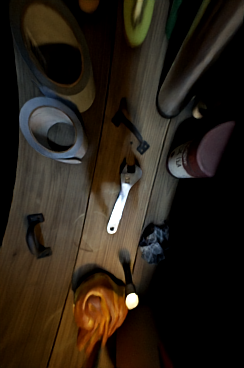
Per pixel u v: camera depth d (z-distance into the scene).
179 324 0.325
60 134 0.254
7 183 0.766
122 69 0.253
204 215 0.288
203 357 0.286
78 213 0.280
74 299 0.275
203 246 0.278
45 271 0.289
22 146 0.250
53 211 0.273
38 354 0.310
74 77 0.246
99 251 0.298
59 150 0.258
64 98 0.214
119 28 0.246
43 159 0.257
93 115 0.256
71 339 0.316
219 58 0.162
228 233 0.249
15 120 0.609
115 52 0.249
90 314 0.259
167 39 0.257
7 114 0.570
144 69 0.257
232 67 0.277
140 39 0.232
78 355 0.322
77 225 0.283
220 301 0.254
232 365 0.243
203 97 0.250
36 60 0.210
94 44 0.244
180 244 0.321
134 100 0.262
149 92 0.263
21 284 0.286
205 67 0.169
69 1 0.236
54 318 0.305
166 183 0.295
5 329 0.295
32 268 0.285
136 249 0.309
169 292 0.334
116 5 0.246
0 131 1.009
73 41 0.213
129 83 0.257
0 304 0.287
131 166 0.279
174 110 0.243
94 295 0.265
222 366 0.255
